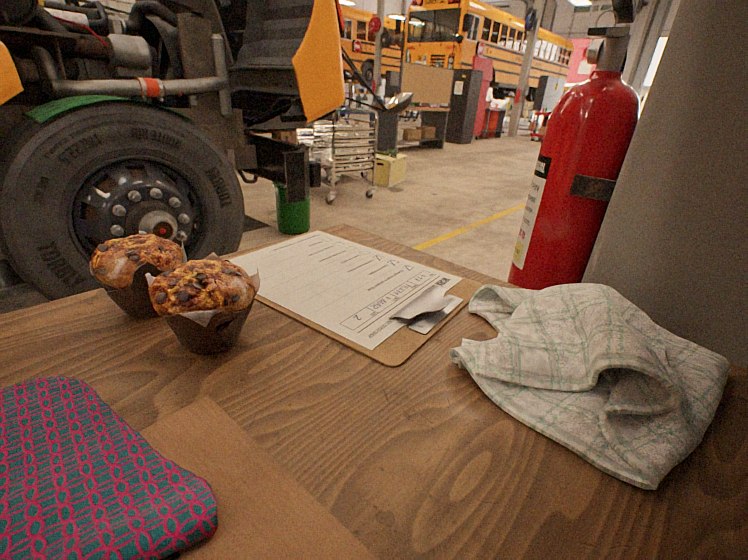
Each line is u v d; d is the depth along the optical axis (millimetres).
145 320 396
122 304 380
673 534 232
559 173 575
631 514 242
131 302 377
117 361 337
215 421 279
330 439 278
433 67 7690
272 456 262
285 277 496
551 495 250
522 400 321
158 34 2541
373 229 3455
